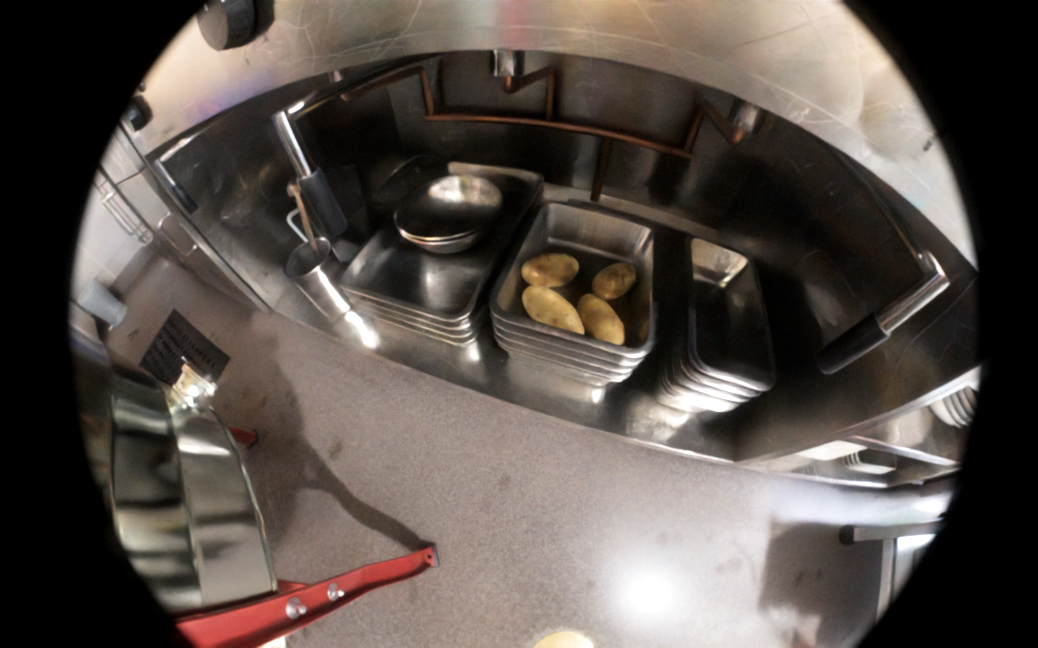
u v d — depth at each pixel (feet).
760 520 1.817
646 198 2.917
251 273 1.867
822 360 0.479
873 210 0.765
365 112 2.413
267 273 2.037
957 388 0.335
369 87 1.684
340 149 2.343
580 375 1.789
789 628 1.194
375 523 1.867
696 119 1.875
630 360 1.389
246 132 1.347
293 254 1.808
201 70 0.325
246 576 0.528
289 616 0.576
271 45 0.305
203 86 0.371
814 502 1.812
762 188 1.914
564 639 1.439
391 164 3.182
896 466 1.174
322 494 1.937
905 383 0.545
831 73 0.165
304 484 1.959
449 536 1.864
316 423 2.261
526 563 1.775
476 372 1.940
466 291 1.946
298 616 0.618
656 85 1.892
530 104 2.424
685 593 1.573
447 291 1.945
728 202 2.535
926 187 0.168
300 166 0.494
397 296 1.921
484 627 1.492
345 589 0.970
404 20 0.284
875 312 0.346
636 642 1.390
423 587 1.634
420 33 0.303
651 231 1.779
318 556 1.652
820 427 0.964
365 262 1.939
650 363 1.989
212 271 1.810
